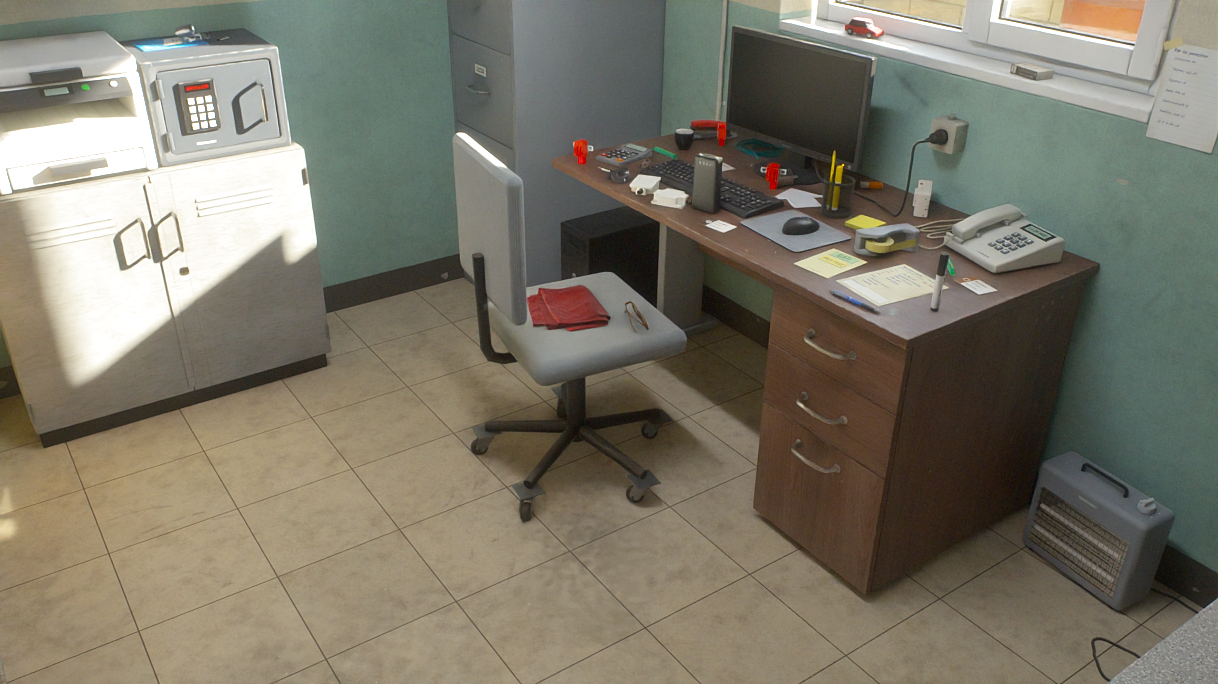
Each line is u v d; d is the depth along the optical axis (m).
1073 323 2.517
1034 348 2.451
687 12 3.475
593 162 3.080
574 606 2.455
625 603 2.465
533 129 3.445
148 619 2.402
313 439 3.072
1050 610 2.460
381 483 2.881
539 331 2.654
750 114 3.040
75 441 3.050
